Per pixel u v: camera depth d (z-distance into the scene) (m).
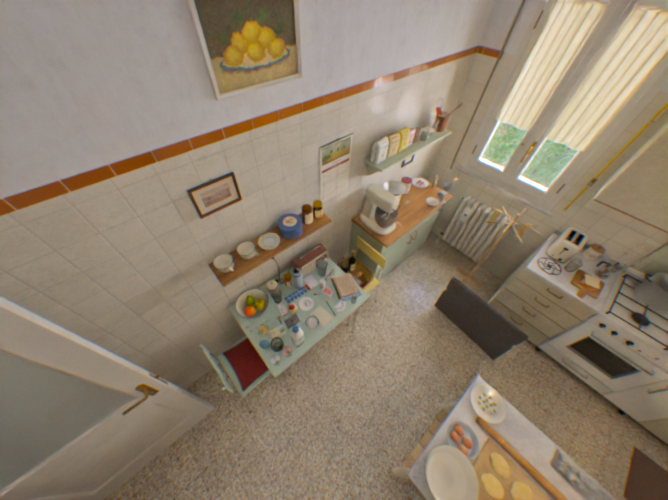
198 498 1.854
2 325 0.763
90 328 1.315
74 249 1.054
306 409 2.216
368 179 2.261
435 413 2.204
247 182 1.427
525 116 2.136
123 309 1.379
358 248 2.690
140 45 0.833
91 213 1.019
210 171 1.245
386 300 2.897
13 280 0.979
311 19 1.139
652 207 1.641
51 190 0.895
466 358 2.518
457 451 1.320
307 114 1.425
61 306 1.154
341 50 1.330
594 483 1.324
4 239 0.892
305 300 2.032
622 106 1.742
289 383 2.341
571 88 1.877
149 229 1.214
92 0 0.718
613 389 2.124
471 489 1.250
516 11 1.904
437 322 2.746
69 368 1.004
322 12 1.153
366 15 1.307
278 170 1.523
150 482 1.901
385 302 2.881
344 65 1.396
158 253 1.320
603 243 2.196
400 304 2.870
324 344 2.570
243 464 1.978
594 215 2.149
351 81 1.493
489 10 1.975
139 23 0.803
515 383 2.387
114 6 0.750
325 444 2.068
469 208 2.801
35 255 0.978
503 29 2.006
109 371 1.152
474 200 2.795
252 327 1.892
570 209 2.253
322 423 2.156
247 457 2.005
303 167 1.646
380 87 1.681
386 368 2.442
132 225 1.151
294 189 1.711
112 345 1.472
